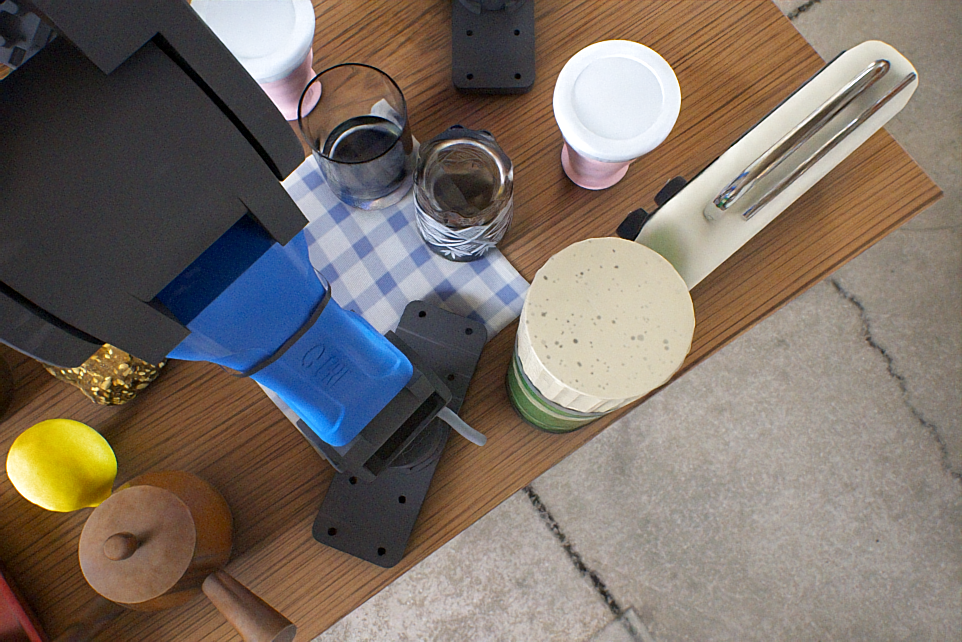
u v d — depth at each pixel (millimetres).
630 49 522
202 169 190
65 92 178
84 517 556
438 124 618
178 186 188
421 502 545
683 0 639
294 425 567
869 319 1300
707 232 478
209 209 198
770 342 1292
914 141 1365
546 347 340
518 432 567
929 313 1302
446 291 588
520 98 622
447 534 552
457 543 1227
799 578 1215
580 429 567
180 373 577
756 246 596
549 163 611
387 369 386
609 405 366
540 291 346
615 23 636
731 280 590
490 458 563
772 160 450
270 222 221
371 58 630
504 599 1209
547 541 1227
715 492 1242
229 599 490
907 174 607
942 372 1281
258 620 479
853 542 1226
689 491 1242
